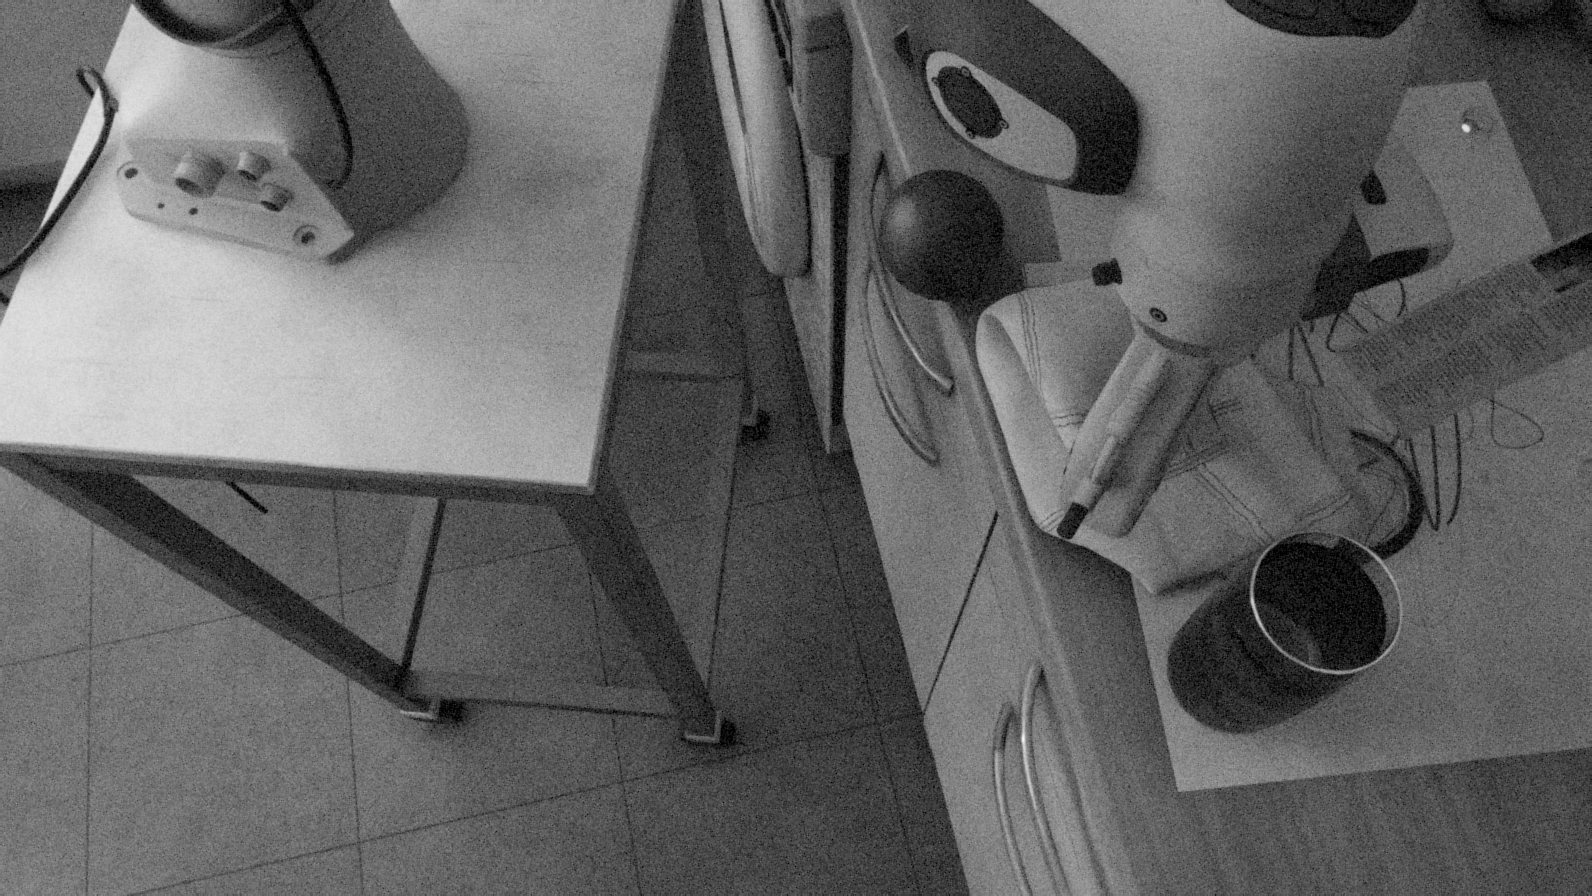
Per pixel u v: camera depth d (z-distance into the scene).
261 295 0.735
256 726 1.523
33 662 1.560
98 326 0.727
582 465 0.687
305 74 0.648
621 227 0.752
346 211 0.726
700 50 0.958
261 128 0.673
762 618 1.572
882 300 0.840
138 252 0.748
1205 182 0.403
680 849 1.457
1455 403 0.674
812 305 1.411
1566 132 0.749
